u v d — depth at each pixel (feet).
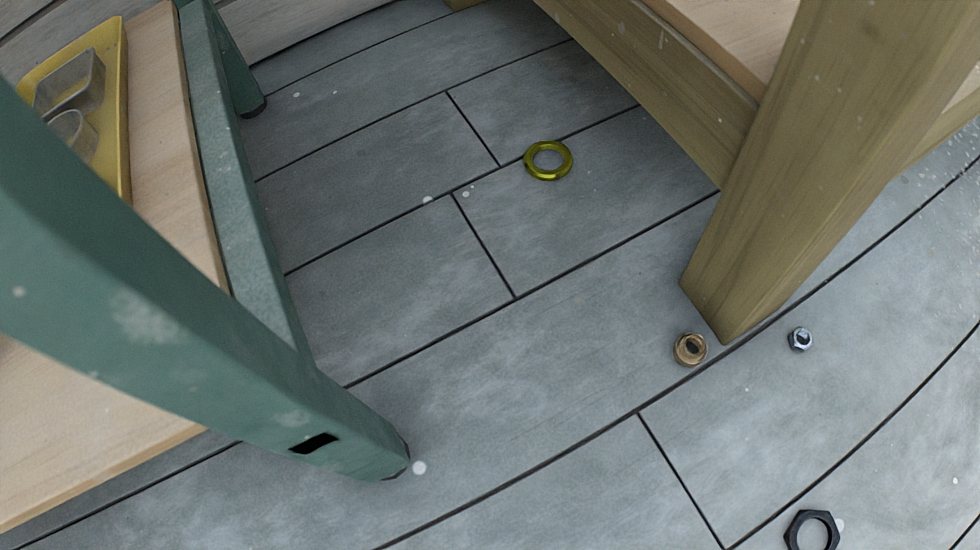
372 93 2.121
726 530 1.267
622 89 2.012
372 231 1.803
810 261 1.128
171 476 1.470
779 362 1.465
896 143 0.714
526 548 1.303
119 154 1.048
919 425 1.313
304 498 1.405
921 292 1.508
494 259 1.710
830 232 0.980
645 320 1.570
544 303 1.625
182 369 0.532
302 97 2.159
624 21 1.261
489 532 1.331
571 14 1.484
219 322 0.589
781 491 1.294
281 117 2.115
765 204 1.039
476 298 1.652
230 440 1.497
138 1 1.731
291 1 2.125
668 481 1.348
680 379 1.478
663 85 1.257
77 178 0.382
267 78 2.253
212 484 1.435
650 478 1.358
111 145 1.189
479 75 2.119
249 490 1.422
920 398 1.350
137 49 1.415
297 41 2.309
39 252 0.318
